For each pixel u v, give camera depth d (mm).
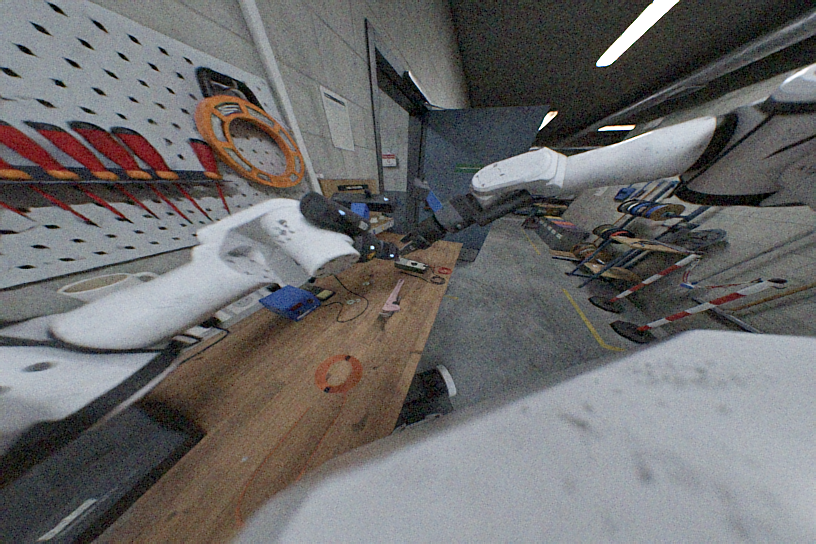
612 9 1227
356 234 233
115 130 302
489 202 295
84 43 277
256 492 251
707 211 1510
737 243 1280
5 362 108
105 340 131
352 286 719
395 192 2328
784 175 142
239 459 279
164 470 260
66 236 309
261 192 559
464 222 326
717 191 177
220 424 316
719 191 176
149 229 387
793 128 127
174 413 320
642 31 1304
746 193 166
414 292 696
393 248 356
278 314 564
